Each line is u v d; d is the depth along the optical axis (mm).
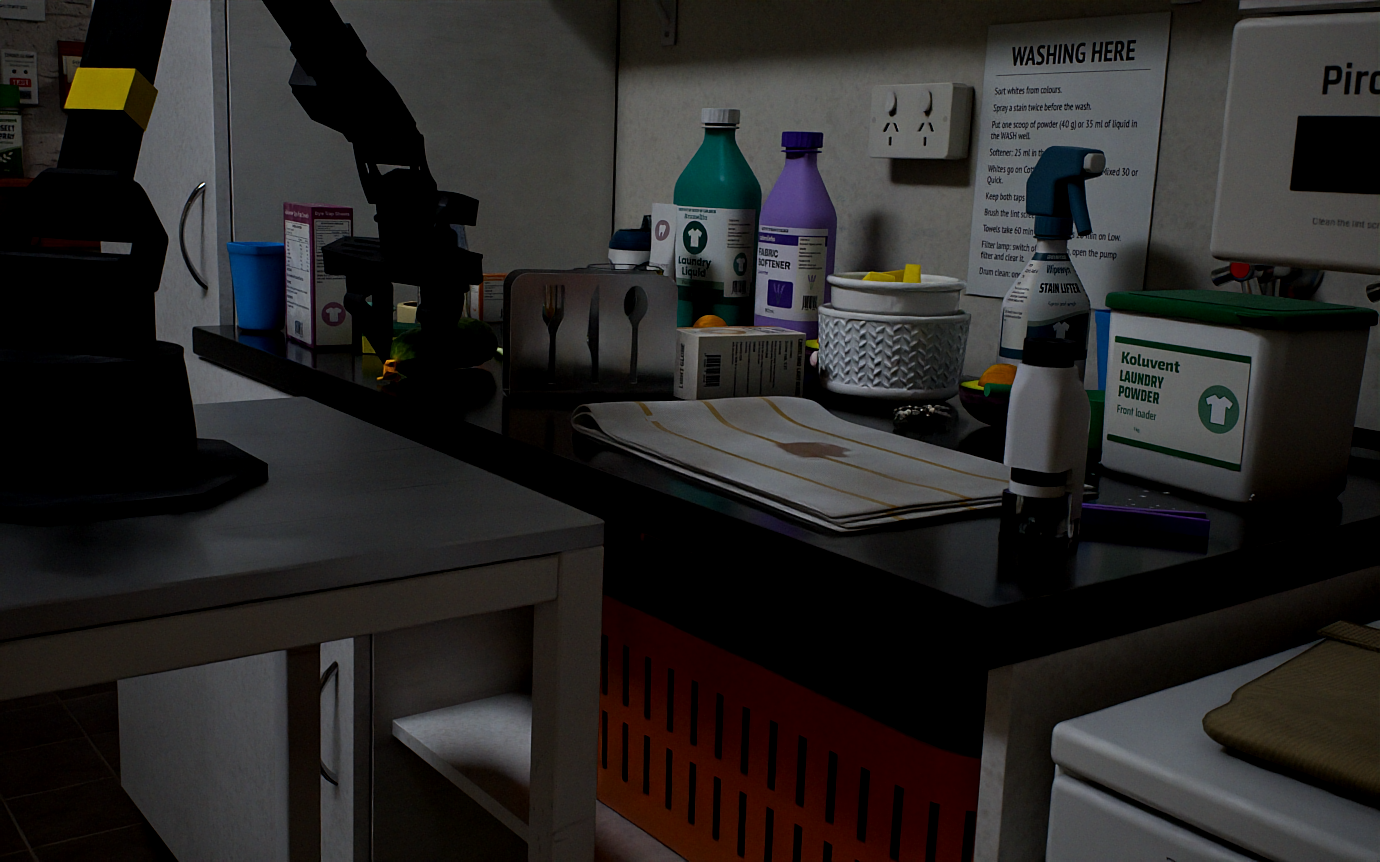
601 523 813
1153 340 954
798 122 1652
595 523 811
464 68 1803
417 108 1774
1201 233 1239
